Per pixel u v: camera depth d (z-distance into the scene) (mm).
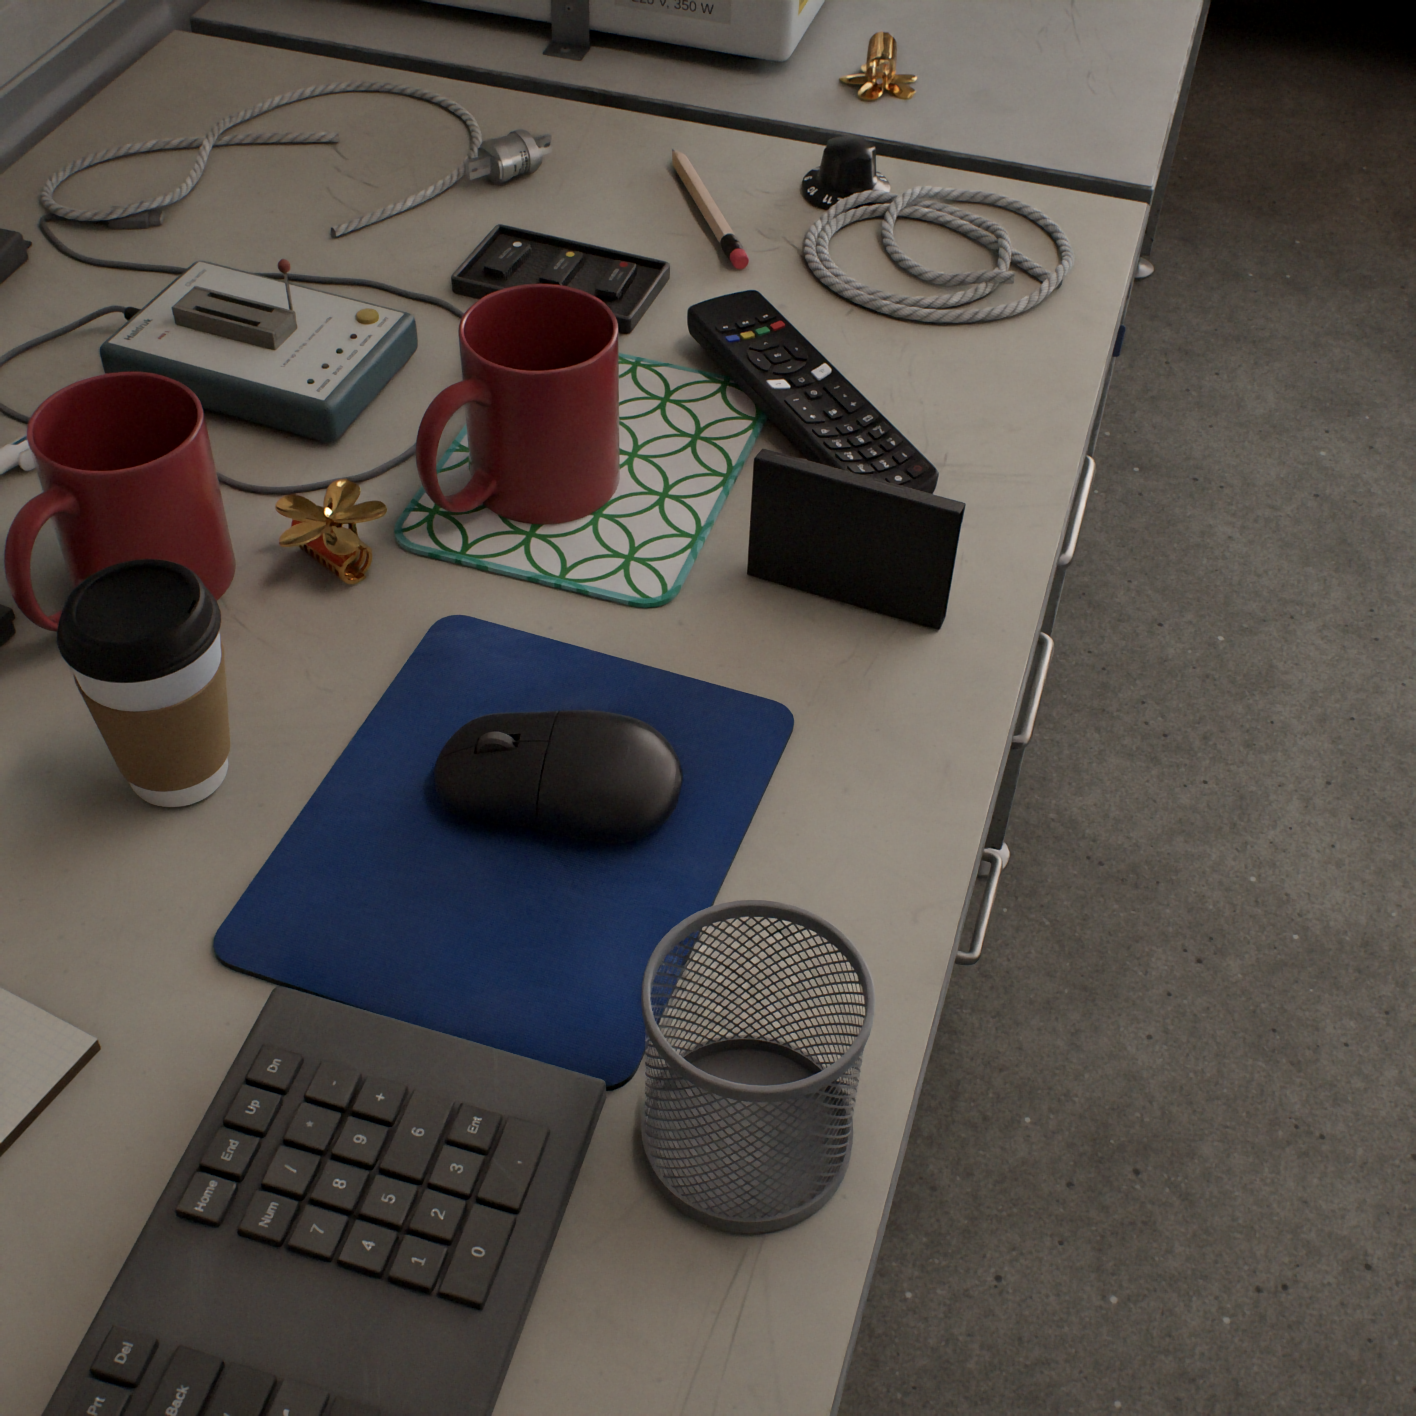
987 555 937
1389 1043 1627
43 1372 614
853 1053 600
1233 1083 1592
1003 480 983
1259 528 2147
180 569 745
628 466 975
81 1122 682
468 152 1208
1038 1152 1536
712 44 1305
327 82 1285
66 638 722
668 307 1093
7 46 1141
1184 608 2040
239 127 1234
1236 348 2419
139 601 735
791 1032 697
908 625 897
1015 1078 1588
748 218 1171
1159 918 1721
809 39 1360
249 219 1149
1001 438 1010
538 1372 619
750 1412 612
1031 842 1784
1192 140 2831
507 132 1241
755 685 863
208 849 779
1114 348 1195
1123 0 1428
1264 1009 1649
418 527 932
